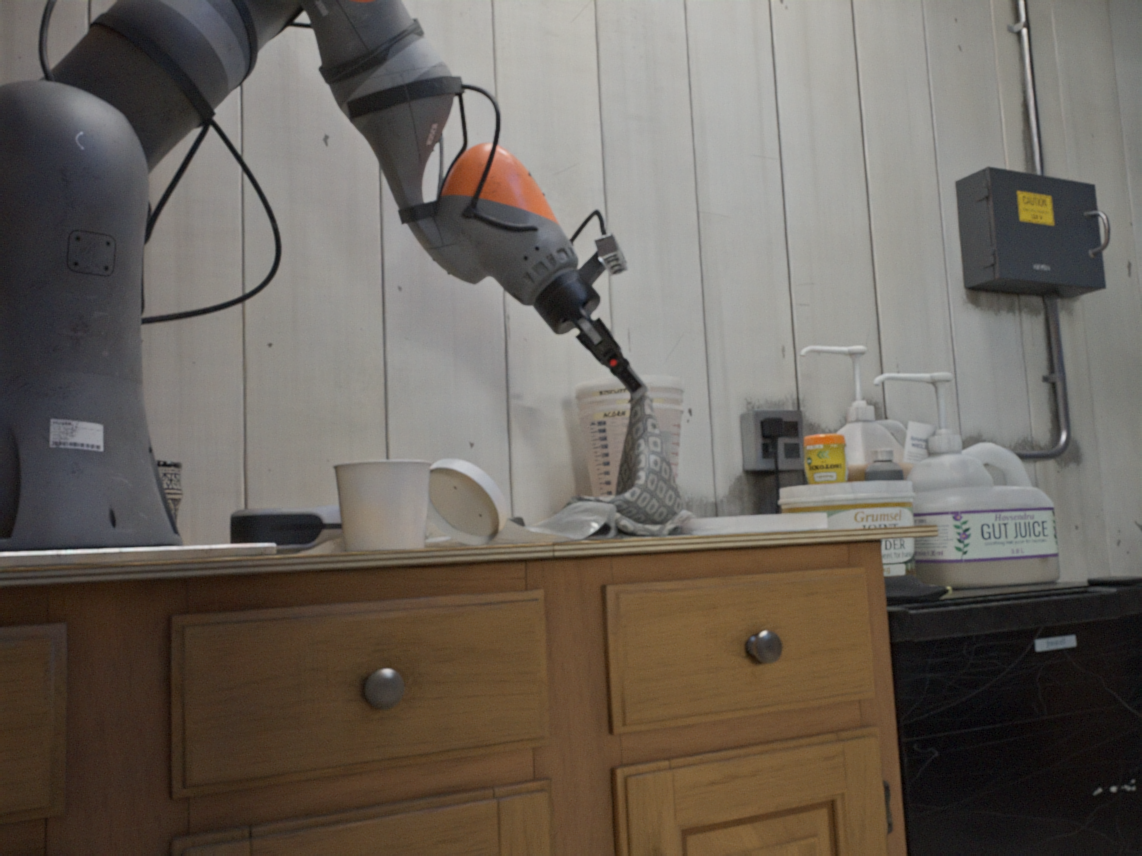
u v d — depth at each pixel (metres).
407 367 1.504
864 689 1.019
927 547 1.375
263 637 0.770
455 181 1.216
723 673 0.947
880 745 1.044
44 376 0.857
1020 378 2.085
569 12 1.706
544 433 1.591
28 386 0.850
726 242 1.793
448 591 0.860
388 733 0.803
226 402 1.384
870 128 1.983
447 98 1.187
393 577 0.841
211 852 0.737
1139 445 2.227
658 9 1.789
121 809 0.732
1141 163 2.352
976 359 2.035
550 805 0.863
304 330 1.443
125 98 1.005
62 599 0.732
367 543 0.876
